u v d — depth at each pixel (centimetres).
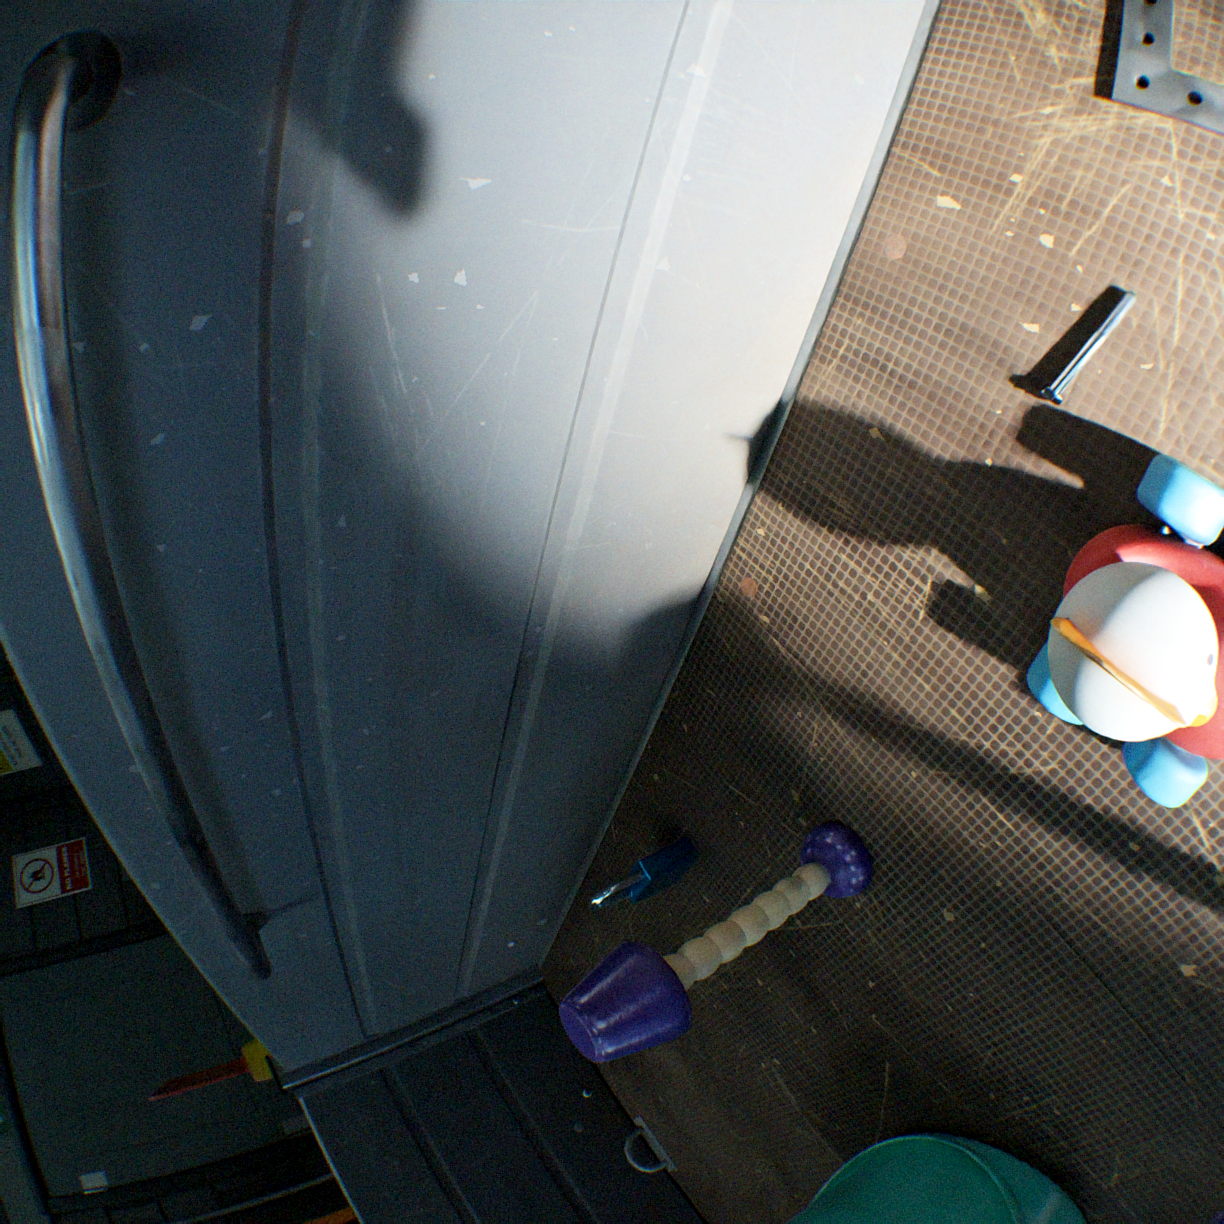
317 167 13.1
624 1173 56.6
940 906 26.8
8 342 10.9
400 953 47.6
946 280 21.1
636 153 17.1
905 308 22.8
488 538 24.8
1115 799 19.6
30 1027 139.3
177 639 19.4
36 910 170.3
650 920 48.5
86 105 8.4
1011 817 23.4
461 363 19.2
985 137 17.7
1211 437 14.8
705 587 36.4
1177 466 14.3
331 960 41.9
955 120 18.3
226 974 35.3
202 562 18.3
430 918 45.8
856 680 29.0
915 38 18.1
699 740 39.3
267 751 25.3
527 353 20.3
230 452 16.7
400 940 45.8
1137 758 16.7
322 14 10.3
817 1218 24.6
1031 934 22.9
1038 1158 22.3
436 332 18.0
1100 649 12.8
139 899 190.8
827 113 19.0
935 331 22.1
